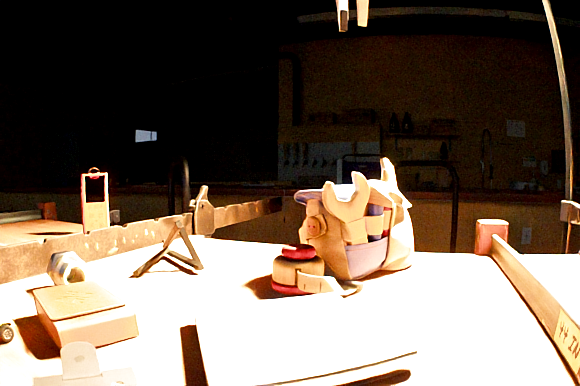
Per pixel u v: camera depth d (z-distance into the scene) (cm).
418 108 433.6
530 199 189.4
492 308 31.2
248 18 618.7
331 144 450.7
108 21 557.1
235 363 20.9
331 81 473.5
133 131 1291.8
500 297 33.9
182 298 37.8
